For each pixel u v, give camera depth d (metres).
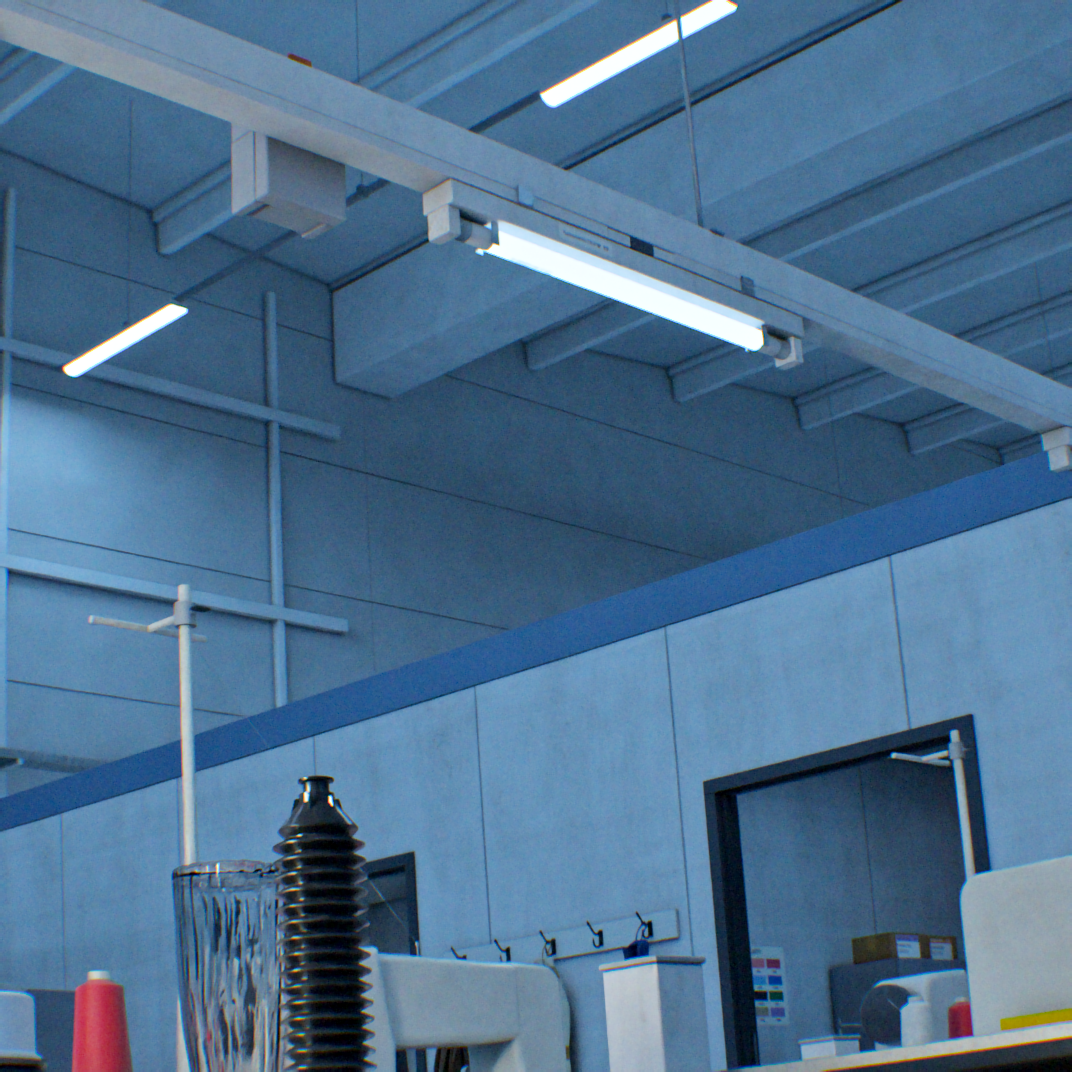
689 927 7.219
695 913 7.211
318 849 1.029
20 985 10.185
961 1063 1.722
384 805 8.454
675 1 2.760
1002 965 2.369
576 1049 7.490
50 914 10.085
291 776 8.910
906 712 6.733
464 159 2.319
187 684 2.022
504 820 7.953
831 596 7.033
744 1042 6.991
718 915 7.122
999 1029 2.356
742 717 7.216
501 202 2.347
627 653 7.651
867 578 6.938
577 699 7.790
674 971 1.679
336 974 1.010
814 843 9.844
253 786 9.087
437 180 2.301
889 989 3.067
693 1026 1.678
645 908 7.377
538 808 7.836
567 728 7.801
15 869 10.383
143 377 14.134
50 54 1.978
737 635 7.296
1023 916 2.362
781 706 7.104
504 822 7.951
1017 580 6.517
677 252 2.566
